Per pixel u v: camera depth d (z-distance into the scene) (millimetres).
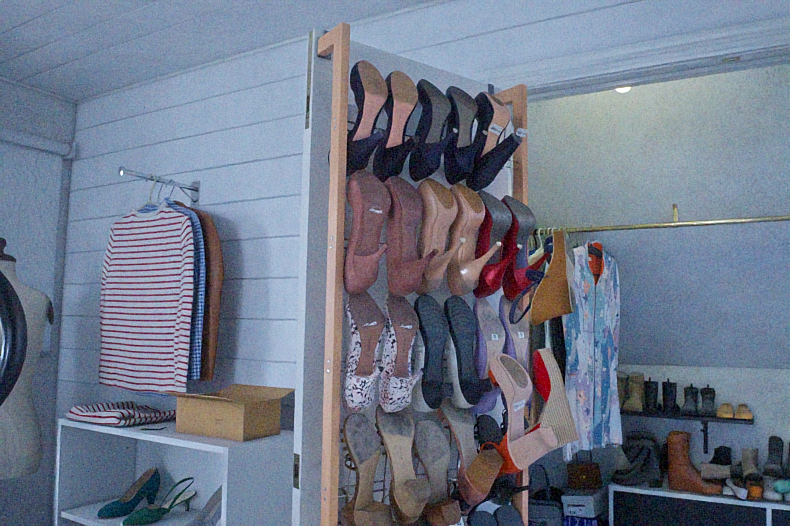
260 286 2170
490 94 1551
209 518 1927
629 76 1637
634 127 2603
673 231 2908
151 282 2137
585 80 1673
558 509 3460
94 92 2726
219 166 2333
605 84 1683
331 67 1414
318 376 1339
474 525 1420
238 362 2188
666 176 2714
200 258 2087
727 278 2991
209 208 2334
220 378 2224
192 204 2376
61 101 2776
